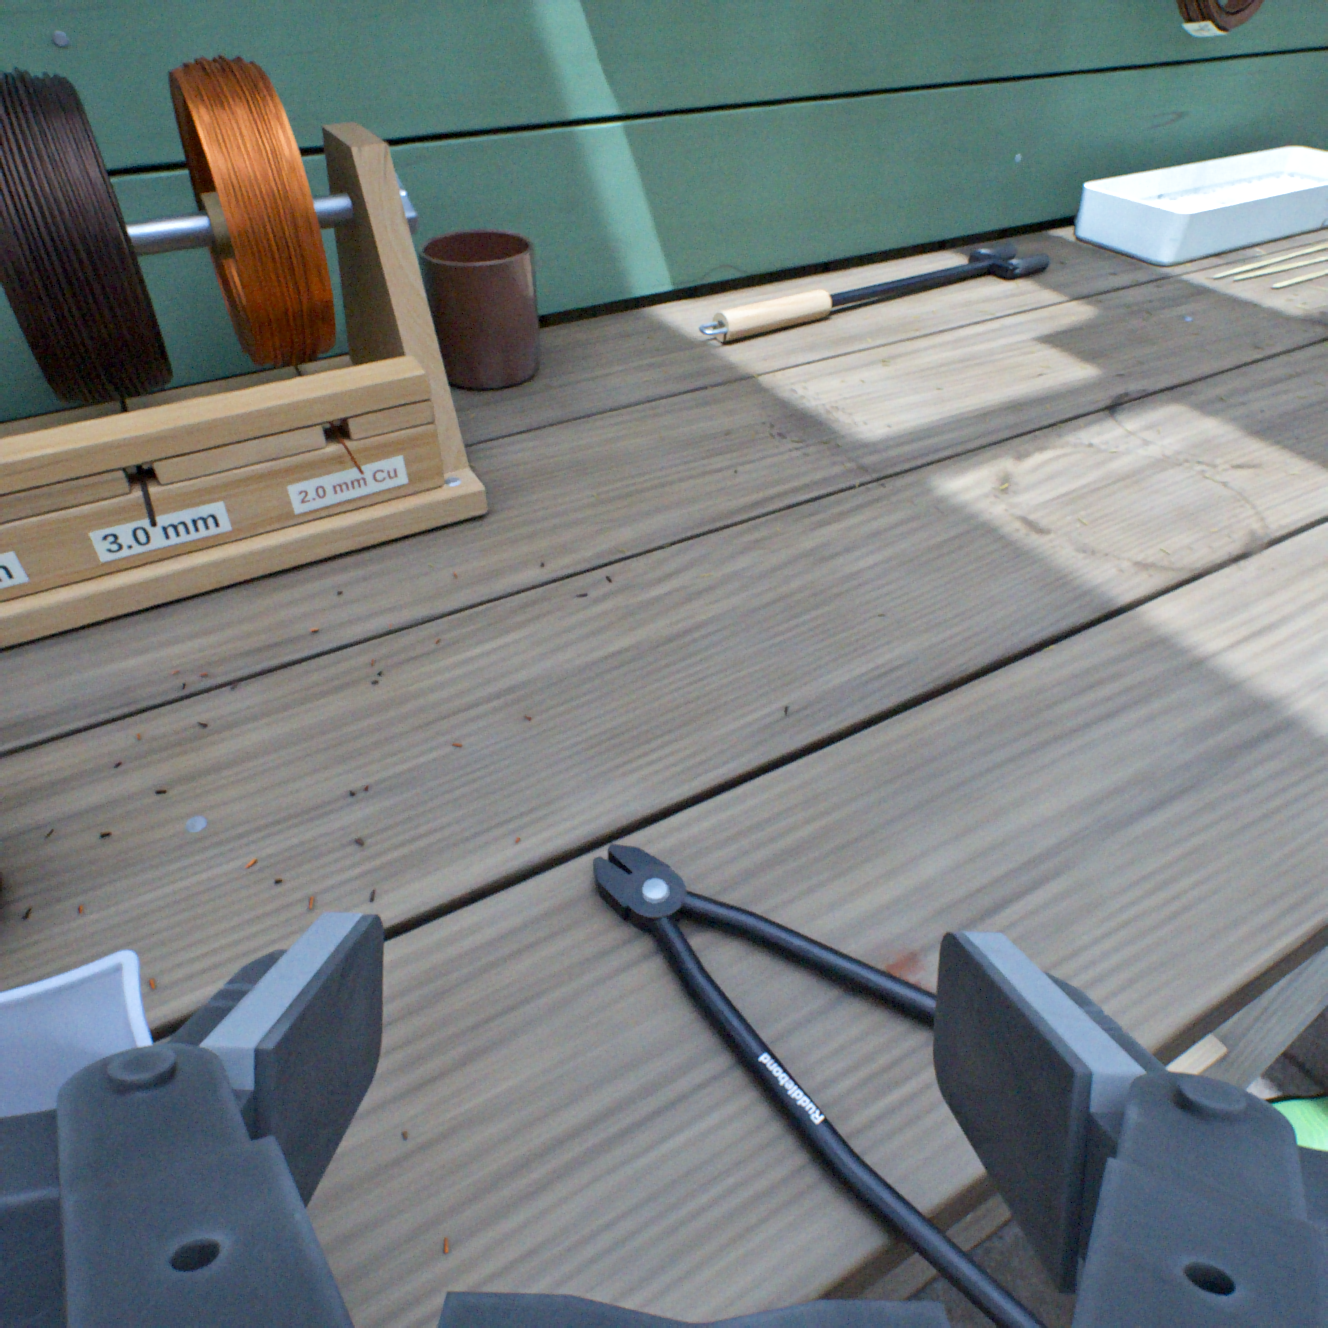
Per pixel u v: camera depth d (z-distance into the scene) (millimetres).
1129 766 362
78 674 399
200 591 439
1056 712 385
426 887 316
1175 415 603
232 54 527
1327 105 1055
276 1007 90
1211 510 511
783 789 352
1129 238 850
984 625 430
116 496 404
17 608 402
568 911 309
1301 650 418
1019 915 309
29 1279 67
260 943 298
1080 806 346
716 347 683
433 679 398
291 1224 52
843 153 770
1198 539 488
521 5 587
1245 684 400
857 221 817
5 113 365
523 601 441
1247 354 684
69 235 375
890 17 720
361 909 308
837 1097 262
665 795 349
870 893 316
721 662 408
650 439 570
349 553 472
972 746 370
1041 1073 90
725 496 518
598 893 315
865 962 295
